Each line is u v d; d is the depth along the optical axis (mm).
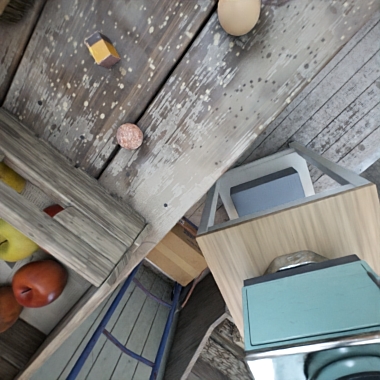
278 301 438
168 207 342
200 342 1019
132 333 1122
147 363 868
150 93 291
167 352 1172
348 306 375
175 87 284
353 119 1049
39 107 316
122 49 278
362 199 491
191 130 299
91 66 289
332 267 465
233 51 263
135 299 1269
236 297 626
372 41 943
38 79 303
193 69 275
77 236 249
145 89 290
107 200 323
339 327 351
